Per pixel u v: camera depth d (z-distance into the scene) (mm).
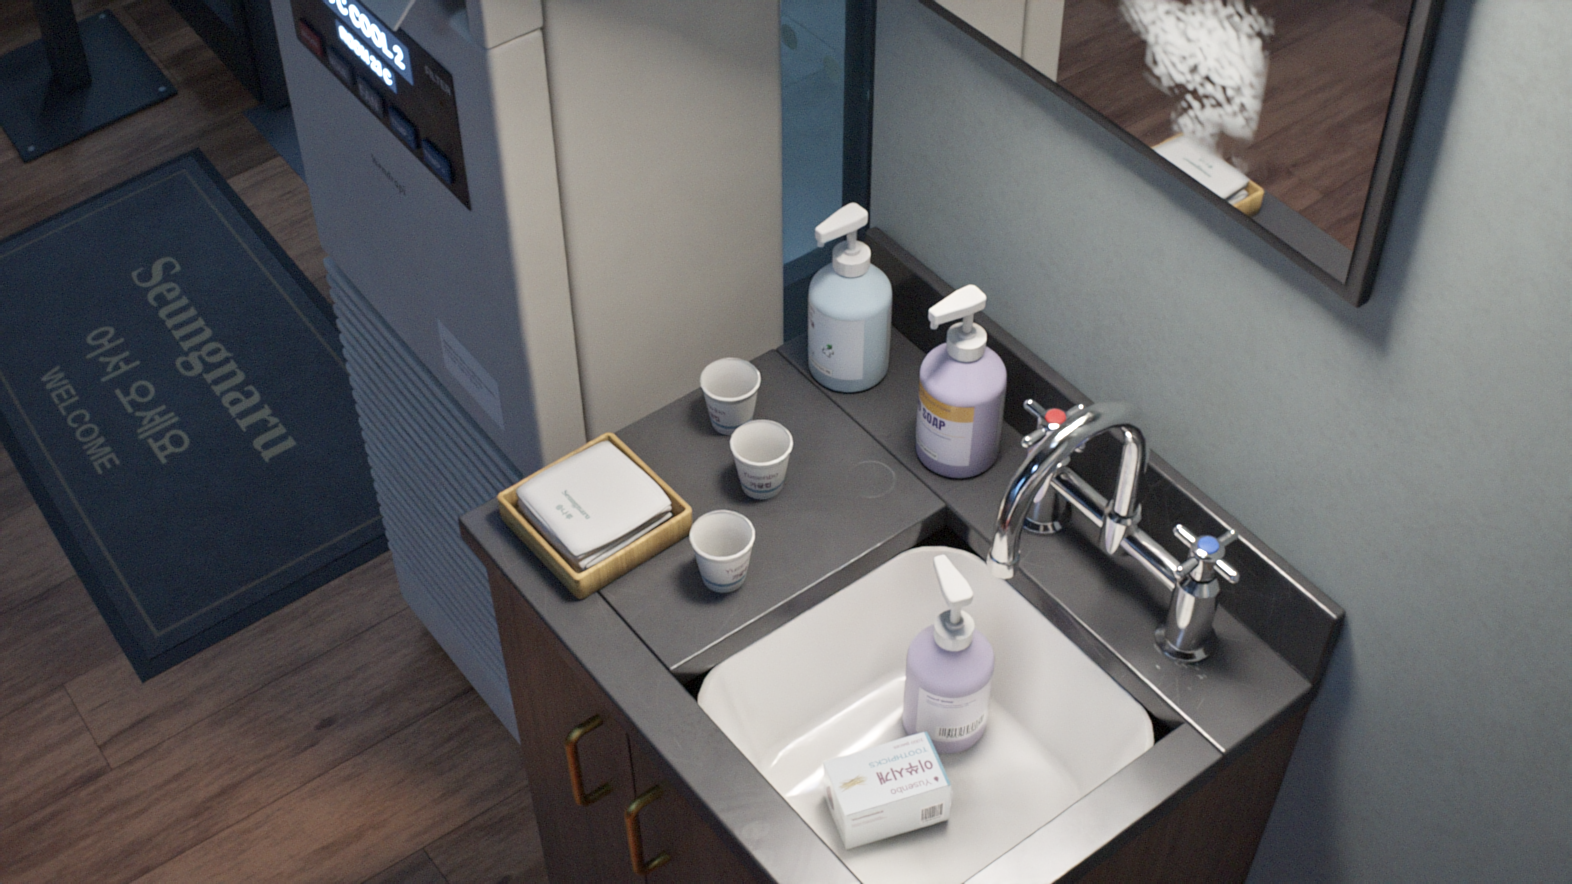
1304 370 1395
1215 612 1526
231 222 3261
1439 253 1224
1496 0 1085
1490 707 1378
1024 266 1639
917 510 1674
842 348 1733
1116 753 1586
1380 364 1322
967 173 1646
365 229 1964
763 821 1450
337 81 1826
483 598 2238
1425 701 1442
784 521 1666
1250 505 1524
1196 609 1510
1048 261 1606
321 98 1893
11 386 2976
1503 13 1085
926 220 1735
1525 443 1232
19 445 2884
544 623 1592
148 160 3409
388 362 2115
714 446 1730
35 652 2602
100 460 2858
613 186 1664
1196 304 1467
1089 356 1620
